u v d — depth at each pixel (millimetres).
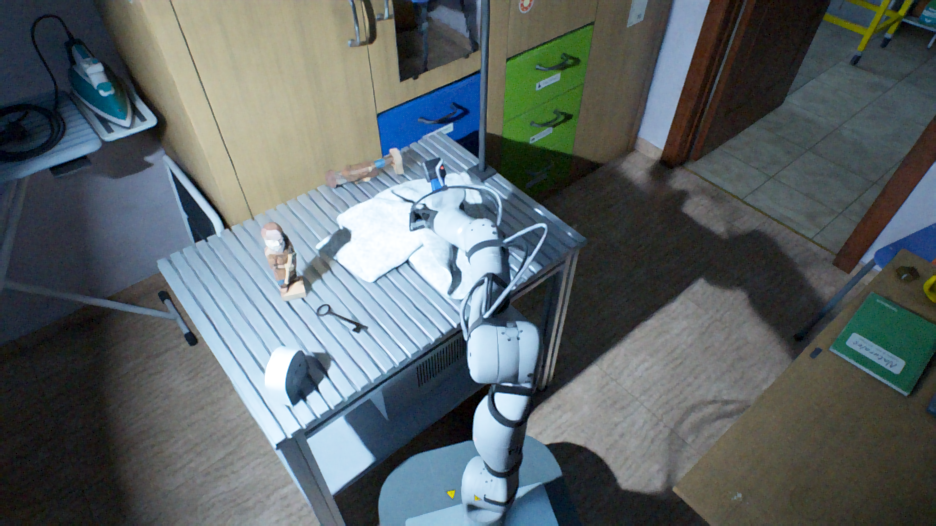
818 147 2920
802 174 2774
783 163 2830
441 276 1326
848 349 1183
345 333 1240
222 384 1970
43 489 1728
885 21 3409
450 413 1908
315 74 1474
